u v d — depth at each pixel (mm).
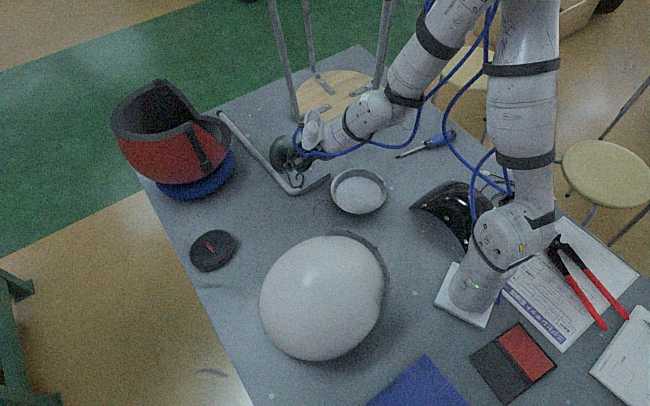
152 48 2699
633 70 2445
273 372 820
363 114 670
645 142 2110
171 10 2969
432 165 1123
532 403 776
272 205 1058
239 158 1156
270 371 821
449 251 968
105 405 1453
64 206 1965
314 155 854
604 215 1859
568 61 2511
